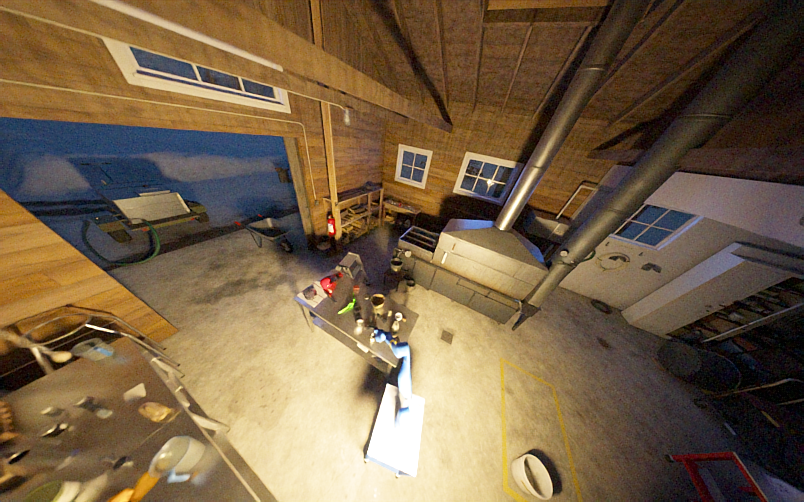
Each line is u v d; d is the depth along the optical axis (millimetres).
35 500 806
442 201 4885
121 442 1035
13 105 1100
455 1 2102
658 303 3472
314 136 2942
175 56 1195
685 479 1921
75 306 1557
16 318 1353
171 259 3224
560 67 2395
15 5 795
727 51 1744
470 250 2757
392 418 1321
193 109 1726
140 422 1107
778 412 2098
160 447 1043
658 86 2176
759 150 1142
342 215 4048
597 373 2762
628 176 1871
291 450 1641
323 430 1779
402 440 1235
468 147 3990
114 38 1004
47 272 1391
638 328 3750
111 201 2894
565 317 3662
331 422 1835
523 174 2244
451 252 2931
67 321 1550
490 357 2691
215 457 1046
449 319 3143
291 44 836
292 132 2612
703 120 1463
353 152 3895
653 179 1729
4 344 1348
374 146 4475
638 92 2360
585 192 3463
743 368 2691
